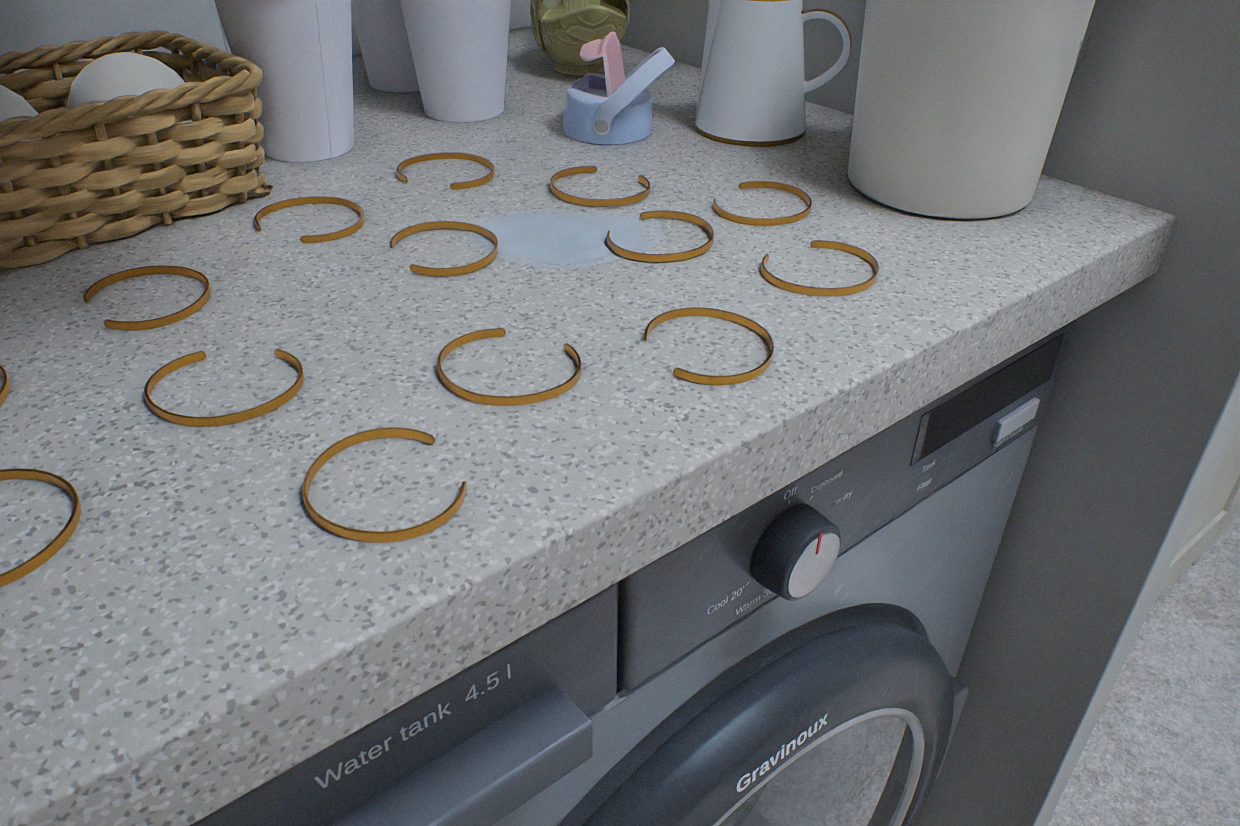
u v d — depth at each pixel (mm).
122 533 315
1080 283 505
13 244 474
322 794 346
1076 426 654
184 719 254
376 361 408
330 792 348
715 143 651
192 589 294
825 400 389
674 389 392
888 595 626
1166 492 619
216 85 505
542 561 317
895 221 541
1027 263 497
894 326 439
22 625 281
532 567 315
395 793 367
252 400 382
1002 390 581
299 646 276
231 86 508
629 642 438
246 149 536
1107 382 624
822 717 541
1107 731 1325
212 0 744
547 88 759
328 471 344
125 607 288
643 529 346
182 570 301
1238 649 1451
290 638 278
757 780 516
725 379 393
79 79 518
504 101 728
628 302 456
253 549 310
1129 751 1298
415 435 360
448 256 496
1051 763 780
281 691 267
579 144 646
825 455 409
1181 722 1338
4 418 370
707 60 653
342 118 612
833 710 547
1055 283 484
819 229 531
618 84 651
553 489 337
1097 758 1288
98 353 411
